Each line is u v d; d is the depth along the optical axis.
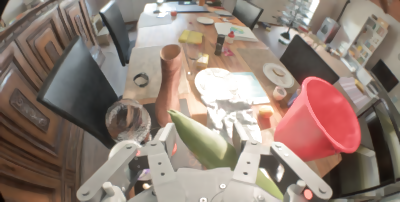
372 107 0.445
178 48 0.514
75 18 0.934
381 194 0.432
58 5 0.621
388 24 1.303
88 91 0.548
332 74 0.553
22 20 0.289
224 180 0.068
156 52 0.758
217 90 0.623
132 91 0.575
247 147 0.095
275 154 0.088
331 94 0.397
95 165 0.977
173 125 0.136
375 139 0.387
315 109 0.472
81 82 0.501
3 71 0.233
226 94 0.604
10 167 0.224
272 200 0.052
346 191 0.566
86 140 1.089
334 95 0.389
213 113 0.495
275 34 3.117
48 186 0.465
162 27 0.970
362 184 0.579
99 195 0.052
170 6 1.332
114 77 1.613
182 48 0.807
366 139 1.253
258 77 0.727
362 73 2.585
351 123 0.322
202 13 1.250
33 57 0.474
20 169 0.291
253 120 0.492
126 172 0.091
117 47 1.006
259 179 0.109
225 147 0.124
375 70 2.209
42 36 0.531
